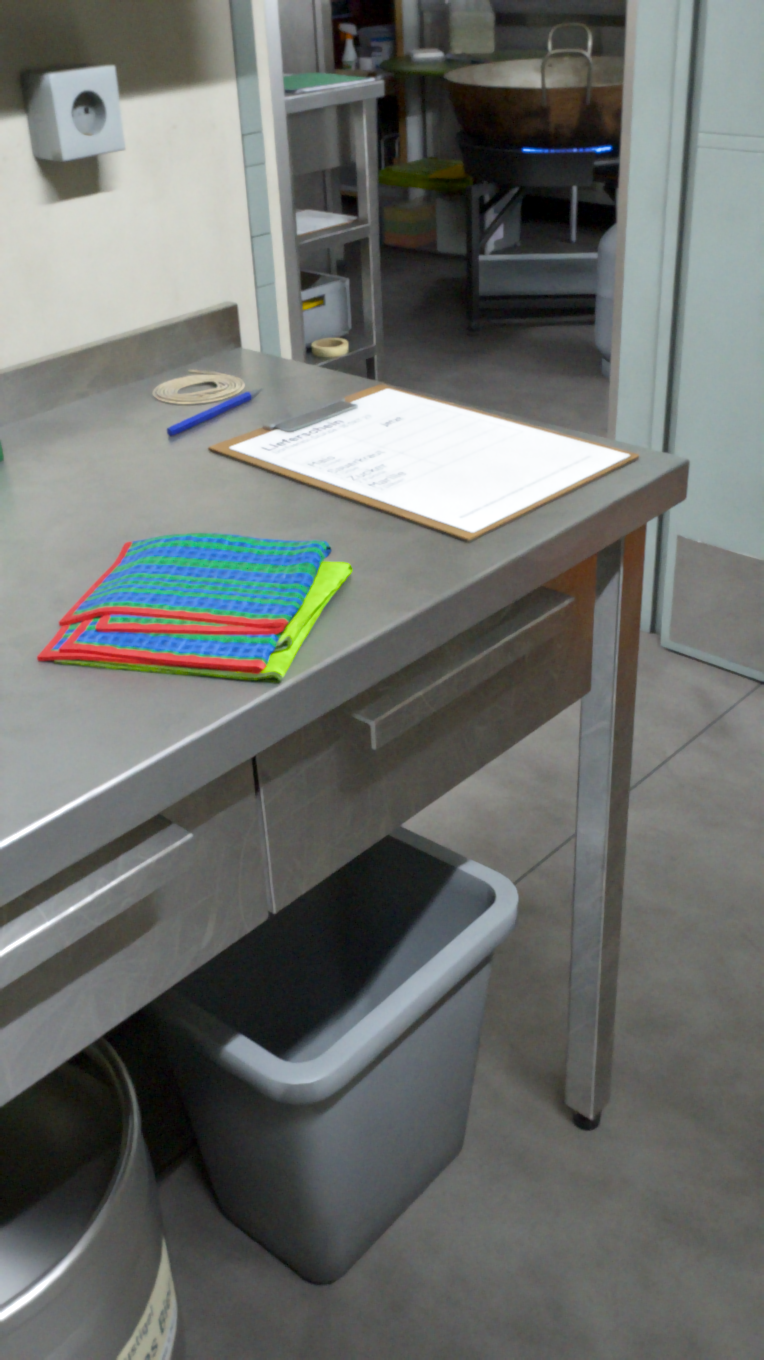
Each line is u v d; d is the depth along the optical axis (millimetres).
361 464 1167
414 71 4938
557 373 4069
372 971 1592
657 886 1971
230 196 1461
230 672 863
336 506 1101
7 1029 812
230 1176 1424
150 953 888
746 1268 1424
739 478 2303
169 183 1396
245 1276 1441
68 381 1348
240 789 903
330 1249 1385
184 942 910
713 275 2182
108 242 1364
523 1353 1352
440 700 987
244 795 908
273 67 3152
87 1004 858
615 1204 1500
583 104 3998
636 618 1248
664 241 2264
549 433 1214
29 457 1230
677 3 2094
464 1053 1455
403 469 1153
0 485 1173
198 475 1173
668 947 1858
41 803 752
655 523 2515
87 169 1319
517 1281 1422
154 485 1157
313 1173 1295
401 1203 1479
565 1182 1528
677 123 2162
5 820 739
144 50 1324
